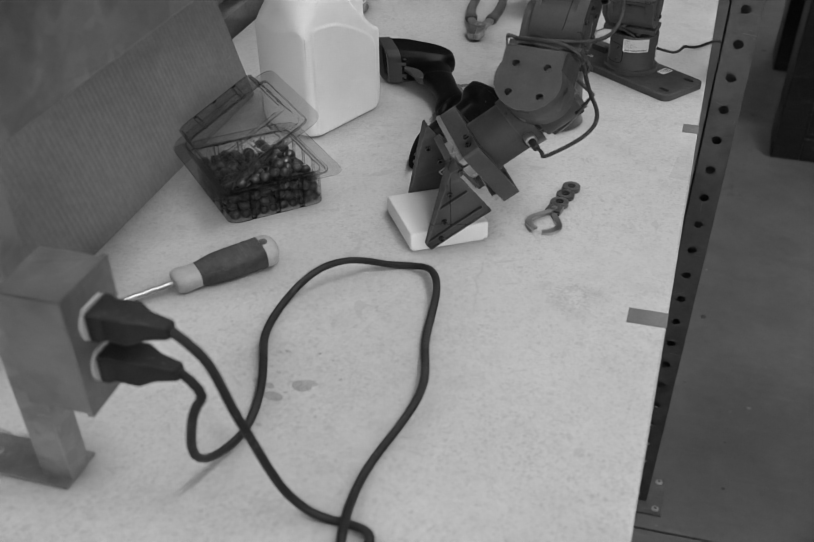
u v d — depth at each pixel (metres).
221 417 0.821
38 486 0.758
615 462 0.785
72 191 0.980
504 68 0.898
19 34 0.583
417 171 1.053
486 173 0.963
